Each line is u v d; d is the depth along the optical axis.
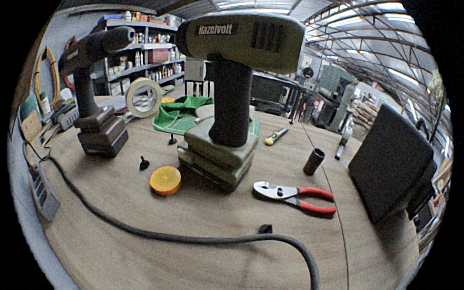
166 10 2.036
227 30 0.093
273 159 0.282
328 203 0.202
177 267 0.112
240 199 0.200
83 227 0.100
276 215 0.183
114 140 0.215
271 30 0.077
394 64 2.246
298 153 0.310
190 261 0.121
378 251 0.100
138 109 0.341
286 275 0.113
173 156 0.251
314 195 0.216
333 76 2.057
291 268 0.120
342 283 0.083
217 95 0.152
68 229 0.080
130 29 0.112
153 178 0.189
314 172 0.252
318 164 0.233
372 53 3.285
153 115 0.370
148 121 0.341
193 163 0.216
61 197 0.108
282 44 0.082
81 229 0.095
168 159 0.243
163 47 2.334
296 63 0.093
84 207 0.124
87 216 0.116
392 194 0.117
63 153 0.182
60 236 0.059
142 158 0.208
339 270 0.102
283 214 0.185
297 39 0.077
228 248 0.141
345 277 0.089
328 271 0.106
